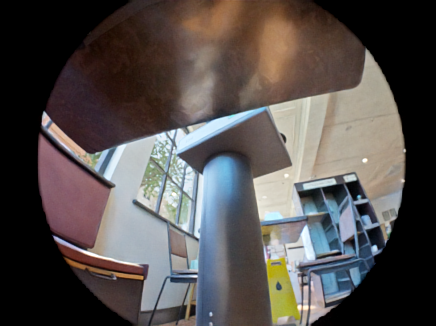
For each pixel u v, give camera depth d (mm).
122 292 499
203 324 266
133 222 1229
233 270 307
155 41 240
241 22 223
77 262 387
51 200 618
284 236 1255
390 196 6786
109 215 1031
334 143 3978
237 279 297
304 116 3262
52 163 667
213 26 227
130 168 1320
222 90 313
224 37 240
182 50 254
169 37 237
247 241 349
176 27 226
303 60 266
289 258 6865
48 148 654
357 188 2054
